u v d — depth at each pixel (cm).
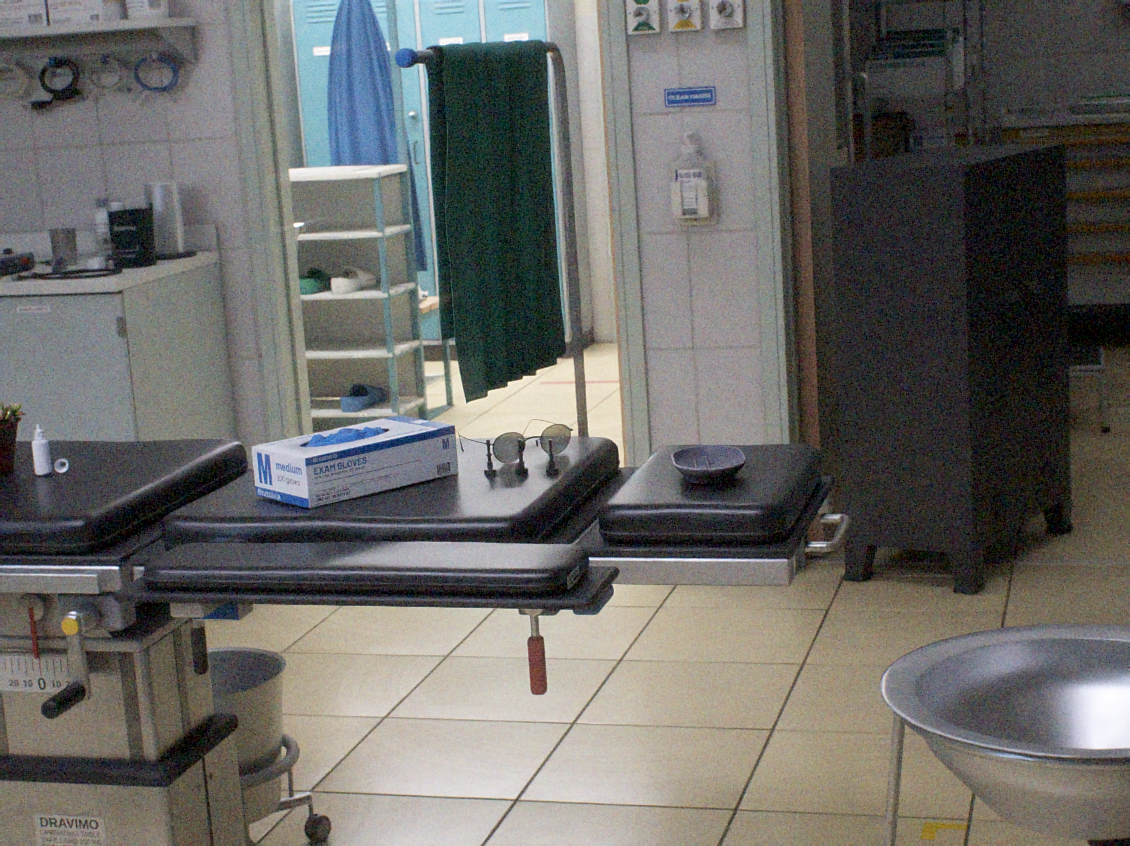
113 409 487.7
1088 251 802.4
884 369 484.6
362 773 389.9
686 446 266.0
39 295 537.4
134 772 268.2
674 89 493.1
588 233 910.3
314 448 248.0
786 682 427.3
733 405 506.0
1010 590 484.3
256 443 543.9
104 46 531.9
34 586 247.7
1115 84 836.2
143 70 530.3
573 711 417.9
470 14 857.7
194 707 280.6
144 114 532.8
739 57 487.6
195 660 239.9
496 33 856.3
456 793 376.3
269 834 362.4
